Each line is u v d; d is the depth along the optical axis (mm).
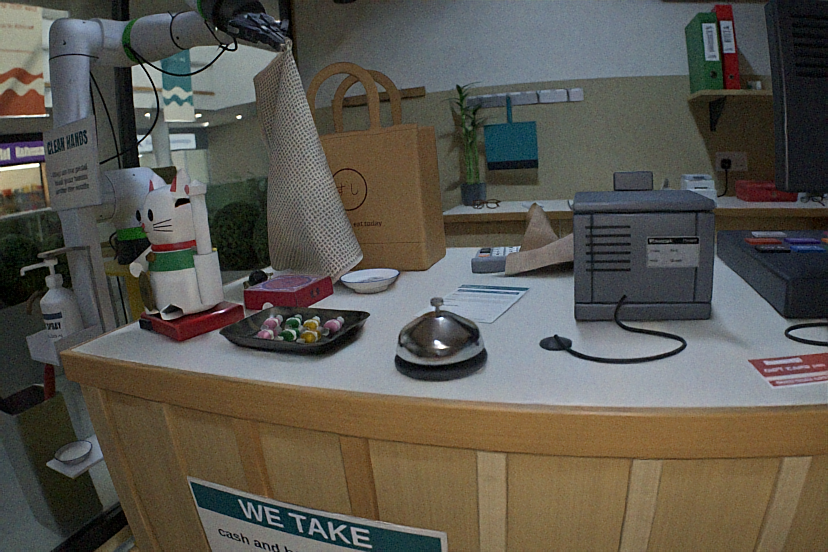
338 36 2487
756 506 320
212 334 583
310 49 2554
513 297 634
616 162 2196
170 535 573
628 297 503
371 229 849
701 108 2007
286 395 423
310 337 514
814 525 305
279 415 432
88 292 926
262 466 464
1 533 1348
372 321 590
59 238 3143
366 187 838
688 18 1927
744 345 406
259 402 436
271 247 857
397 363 441
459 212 2094
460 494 403
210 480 509
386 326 568
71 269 933
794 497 298
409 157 803
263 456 467
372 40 2435
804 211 1572
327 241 760
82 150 873
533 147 2246
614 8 2029
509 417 359
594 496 364
